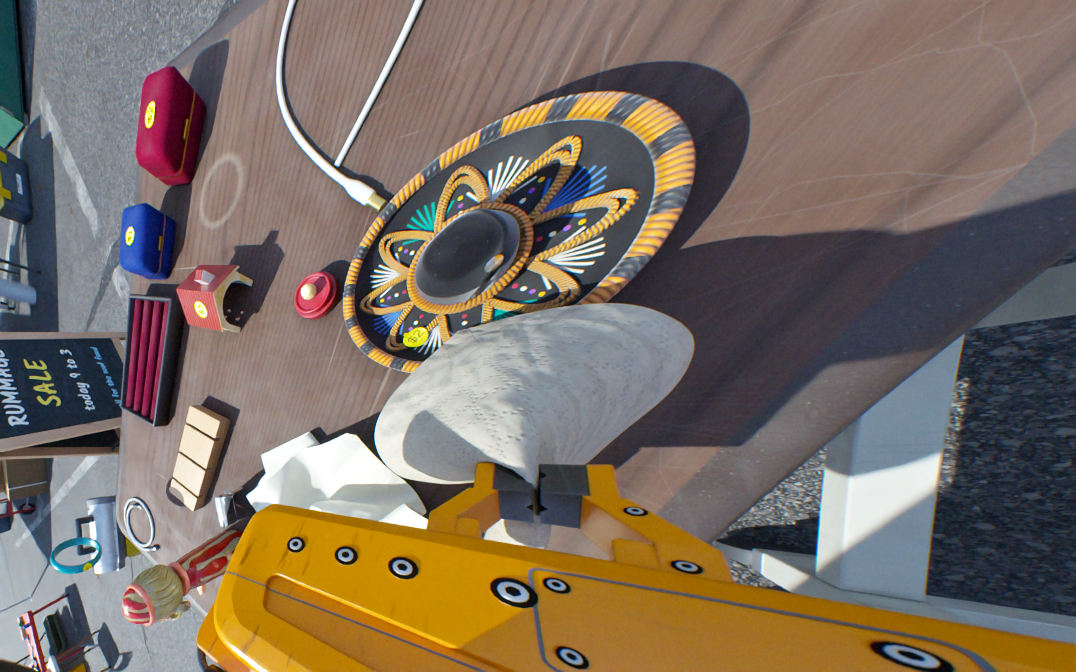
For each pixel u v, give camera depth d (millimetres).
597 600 70
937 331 124
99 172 1721
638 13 154
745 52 139
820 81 131
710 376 151
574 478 98
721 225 145
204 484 398
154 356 428
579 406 118
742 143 141
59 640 3768
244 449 359
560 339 136
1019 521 421
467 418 134
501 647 72
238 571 129
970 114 118
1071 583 413
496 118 186
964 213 120
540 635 70
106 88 1561
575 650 66
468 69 192
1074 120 111
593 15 162
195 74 334
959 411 430
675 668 59
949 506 440
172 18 1204
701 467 156
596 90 163
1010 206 116
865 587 383
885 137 125
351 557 107
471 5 189
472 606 80
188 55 337
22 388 1179
